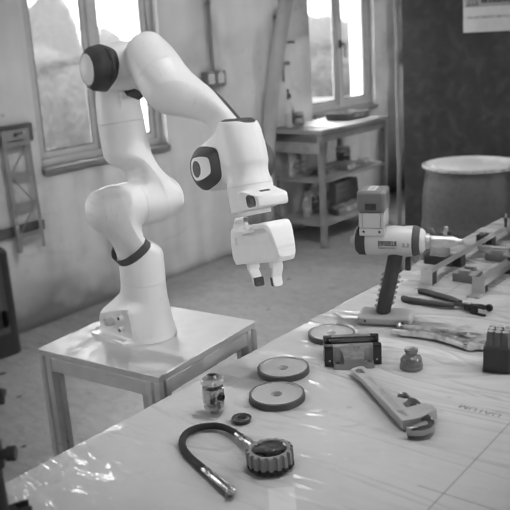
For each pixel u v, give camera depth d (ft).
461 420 4.224
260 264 16.369
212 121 5.459
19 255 13.020
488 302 6.001
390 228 5.511
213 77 15.958
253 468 3.830
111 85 5.648
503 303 5.958
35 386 11.054
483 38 12.956
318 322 5.811
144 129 6.089
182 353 6.064
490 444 3.959
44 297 13.522
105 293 14.604
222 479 3.711
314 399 4.585
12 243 12.884
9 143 12.443
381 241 5.491
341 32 20.021
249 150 4.783
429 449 3.953
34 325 13.425
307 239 18.138
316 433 4.190
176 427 4.351
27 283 13.211
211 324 6.649
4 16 12.249
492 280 6.314
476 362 4.943
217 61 16.235
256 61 17.216
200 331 6.503
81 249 14.036
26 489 3.810
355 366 4.958
